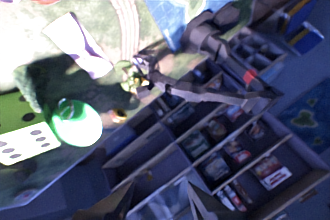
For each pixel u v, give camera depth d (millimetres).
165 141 2512
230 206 1692
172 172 2327
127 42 592
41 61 478
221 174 1964
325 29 2262
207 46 722
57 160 893
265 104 518
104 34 523
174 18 623
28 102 487
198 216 138
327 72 2086
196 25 699
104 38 533
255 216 1737
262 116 2043
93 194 2620
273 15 2596
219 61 702
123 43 586
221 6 709
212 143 2272
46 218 1830
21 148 482
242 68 615
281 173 1749
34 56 458
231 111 2130
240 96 542
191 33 716
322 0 2407
